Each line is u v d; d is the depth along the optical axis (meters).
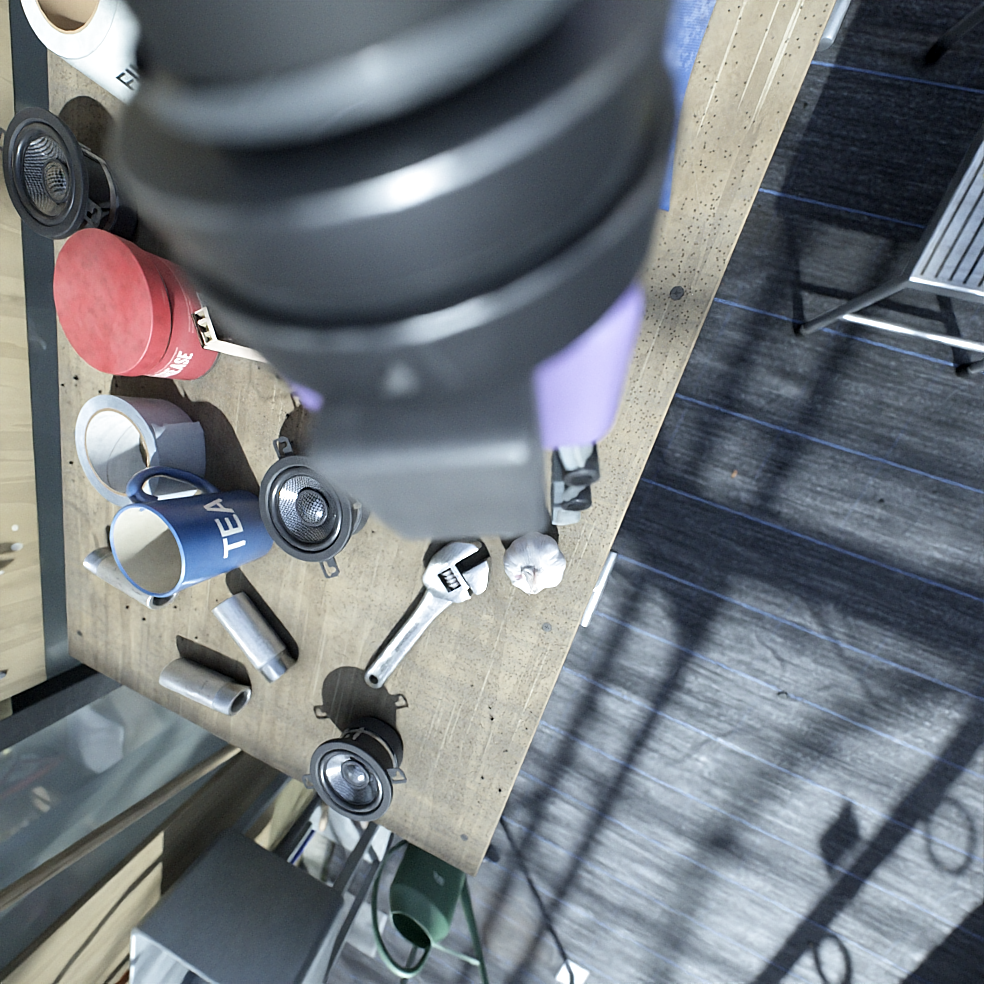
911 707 1.044
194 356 0.337
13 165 0.313
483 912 1.617
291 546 0.324
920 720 1.045
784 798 1.187
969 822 1.067
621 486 0.293
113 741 2.033
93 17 0.269
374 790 0.367
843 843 1.169
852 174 0.851
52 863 0.546
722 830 1.262
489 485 0.050
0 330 0.369
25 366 0.393
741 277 0.939
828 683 1.084
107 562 0.419
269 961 0.729
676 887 1.352
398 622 0.372
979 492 0.911
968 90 0.781
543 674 0.344
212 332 0.253
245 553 0.355
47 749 2.185
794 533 1.027
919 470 0.931
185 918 0.749
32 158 0.315
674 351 0.265
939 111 0.797
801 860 1.214
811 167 0.865
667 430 1.053
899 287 0.681
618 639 1.211
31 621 0.472
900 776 1.086
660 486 1.087
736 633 1.119
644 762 1.281
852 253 0.878
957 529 0.936
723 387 0.998
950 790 1.061
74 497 0.452
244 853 0.868
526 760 1.400
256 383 0.356
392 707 0.396
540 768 1.392
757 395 0.983
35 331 1.569
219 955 0.718
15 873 2.020
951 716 1.024
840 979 1.267
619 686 1.246
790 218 0.893
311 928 0.787
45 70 1.119
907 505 0.952
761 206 0.902
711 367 0.995
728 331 0.969
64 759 2.131
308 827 1.374
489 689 0.361
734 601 1.101
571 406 0.068
